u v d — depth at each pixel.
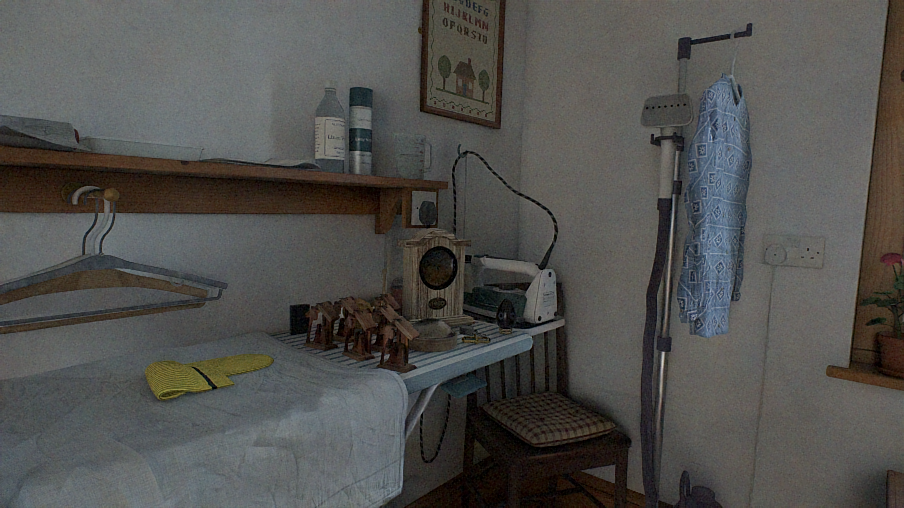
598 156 1.812
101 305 0.962
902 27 1.368
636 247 1.746
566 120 1.881
